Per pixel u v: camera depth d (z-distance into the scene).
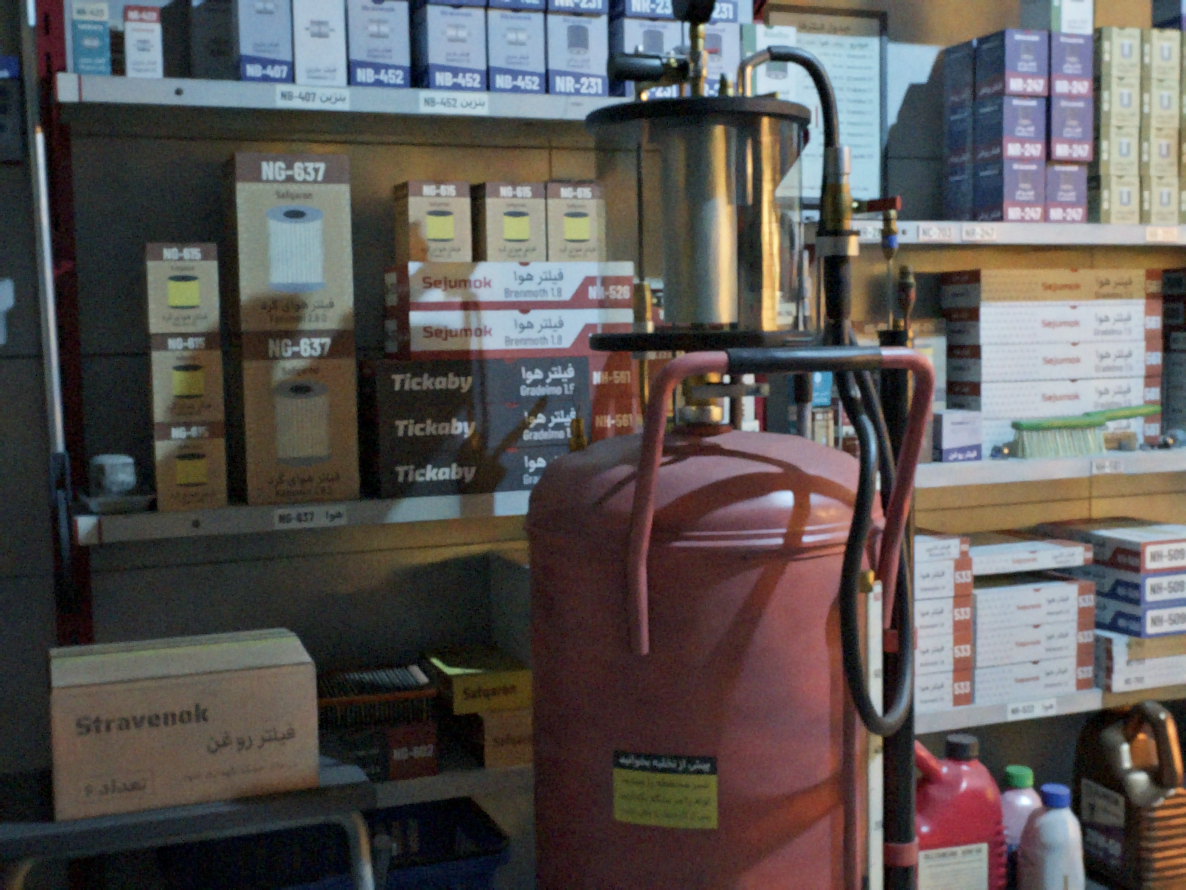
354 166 2.058
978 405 2.305
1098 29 2.240
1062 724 2.575
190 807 1.443
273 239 1.818
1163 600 2.285
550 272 1.938
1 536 1.922
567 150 2.171
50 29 1.879
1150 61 2.269
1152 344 2.409
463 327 1.899
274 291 1.823
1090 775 2.360
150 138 1.957
